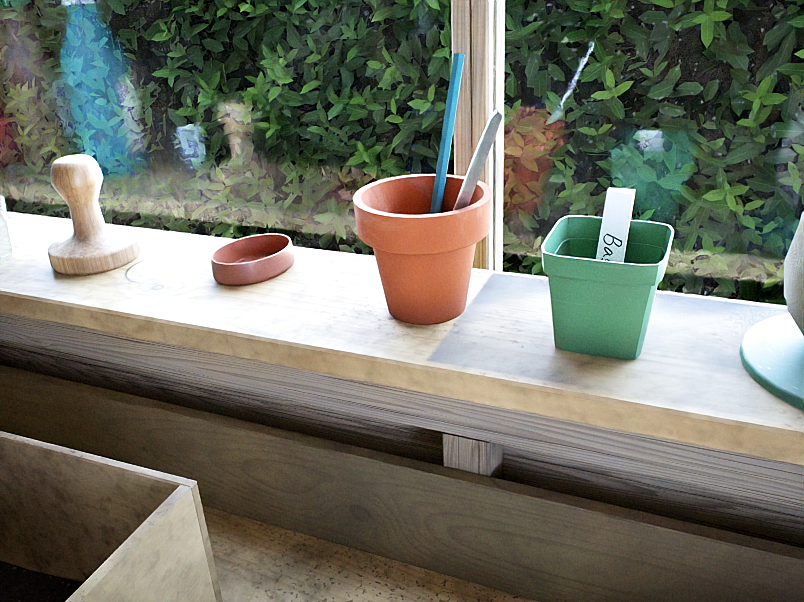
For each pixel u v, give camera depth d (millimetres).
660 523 594
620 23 972
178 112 1257
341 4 1104
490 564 681
